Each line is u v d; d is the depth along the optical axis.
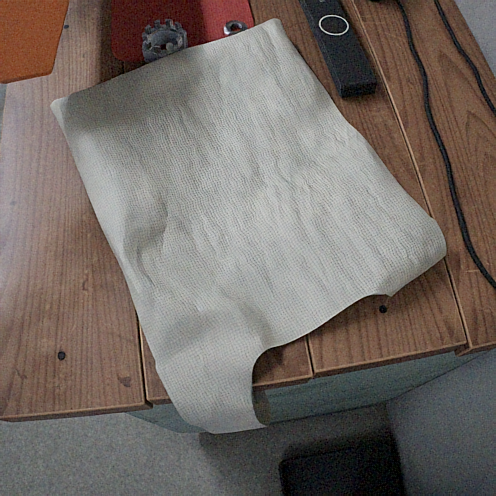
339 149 0.499
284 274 0.454
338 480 1.156
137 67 0.560
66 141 0.521
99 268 0.465
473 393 0.734
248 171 0.499
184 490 1.155
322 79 0.550
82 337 0.439
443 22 0.591
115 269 0.464
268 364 0.429
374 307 0.448
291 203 0.468
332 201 0.463
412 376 0.744
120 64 0.563
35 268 0.465
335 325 0.442
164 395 0.419
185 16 0.587
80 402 0.416
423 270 0.440
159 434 1.210
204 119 0.524
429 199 0.490
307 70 0.529
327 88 0.545
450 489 0.848
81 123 0.485
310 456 1.149
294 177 0.491
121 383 0.423
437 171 0.503
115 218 0.445
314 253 0.449
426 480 0.976
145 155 0.487
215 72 0.541
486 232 0.476
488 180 0.499
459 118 0.530
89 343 0.437
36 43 0.425
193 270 0.453
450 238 0.474
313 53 0.566
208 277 0.452
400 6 0.594
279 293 0.450
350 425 1.214
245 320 0.424
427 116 0.527
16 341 0.437
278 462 1.182
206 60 0.539
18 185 0.501
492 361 0.666
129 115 0.501
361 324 0.442
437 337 0.436
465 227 0.473
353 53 0.540
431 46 0.573
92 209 0.489
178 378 0.417
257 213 0.476
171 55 0.528
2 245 0.475
